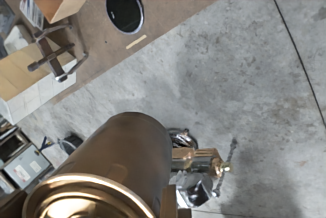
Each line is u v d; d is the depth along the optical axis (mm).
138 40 519
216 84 1517
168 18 449
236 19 1213
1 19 715
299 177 1606
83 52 646
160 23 465
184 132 1922
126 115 203
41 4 503
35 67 528
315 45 1078
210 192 1526
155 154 160
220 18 1254
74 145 3036
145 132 176
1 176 3982
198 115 1764
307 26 1049
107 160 127
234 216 2333
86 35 598
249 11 1154
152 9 455
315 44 1076
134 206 112
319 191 1580
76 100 2605
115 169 122
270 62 1253
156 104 1941
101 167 120
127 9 476
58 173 121
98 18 542
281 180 1714
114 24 518
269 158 1652
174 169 1738
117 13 495
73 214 119
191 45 1444
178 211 112
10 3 692
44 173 4679
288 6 1043
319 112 1262
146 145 160
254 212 2121
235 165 1880
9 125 4507
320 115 1268
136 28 493
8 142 4774
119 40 549
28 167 4346
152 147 164
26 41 719
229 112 1596
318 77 1158
